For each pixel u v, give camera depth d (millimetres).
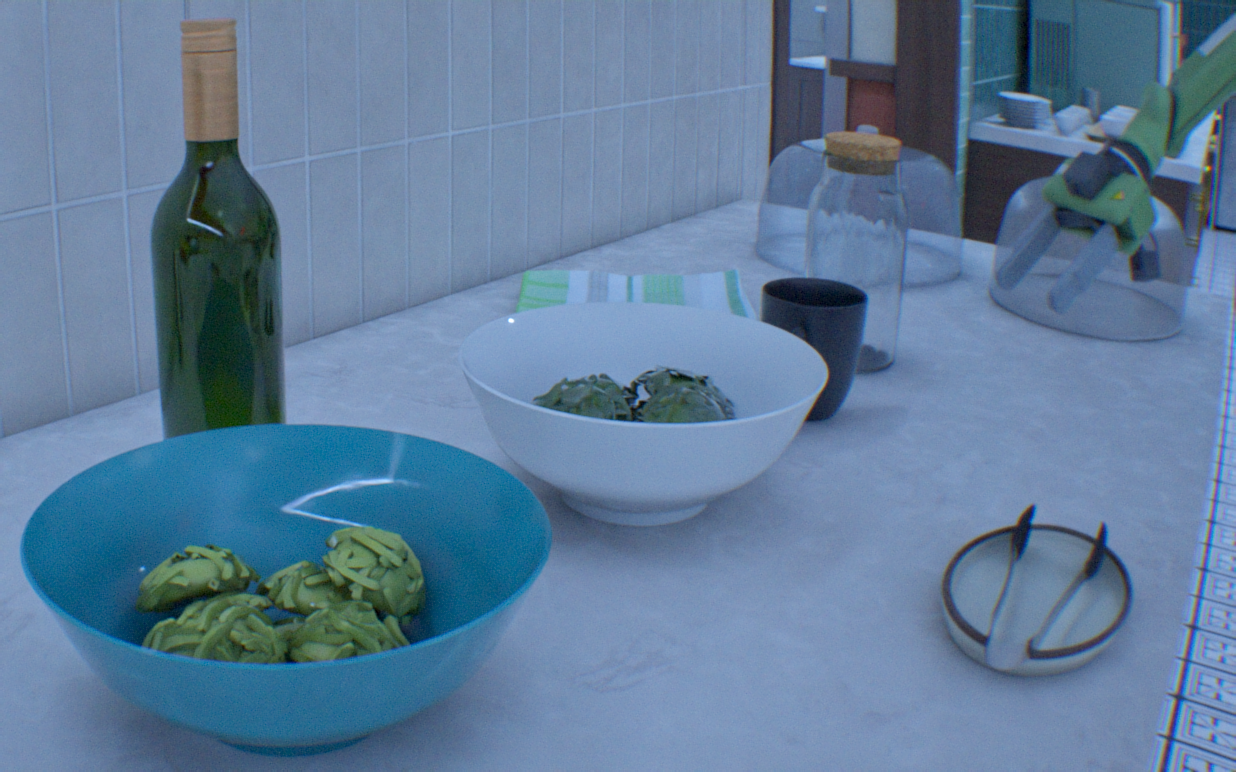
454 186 1219
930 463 789
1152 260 826
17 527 736
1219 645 1823
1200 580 2069
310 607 559
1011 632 548
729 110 1640
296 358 1054
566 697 554
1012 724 478
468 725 535
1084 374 942
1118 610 543
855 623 595
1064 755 444
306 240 1082
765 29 1693
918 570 643
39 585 480
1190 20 5857
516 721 537
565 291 1192
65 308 908
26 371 891
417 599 568
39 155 867
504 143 1268
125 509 605
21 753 508
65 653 595
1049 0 2933
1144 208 779
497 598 550
